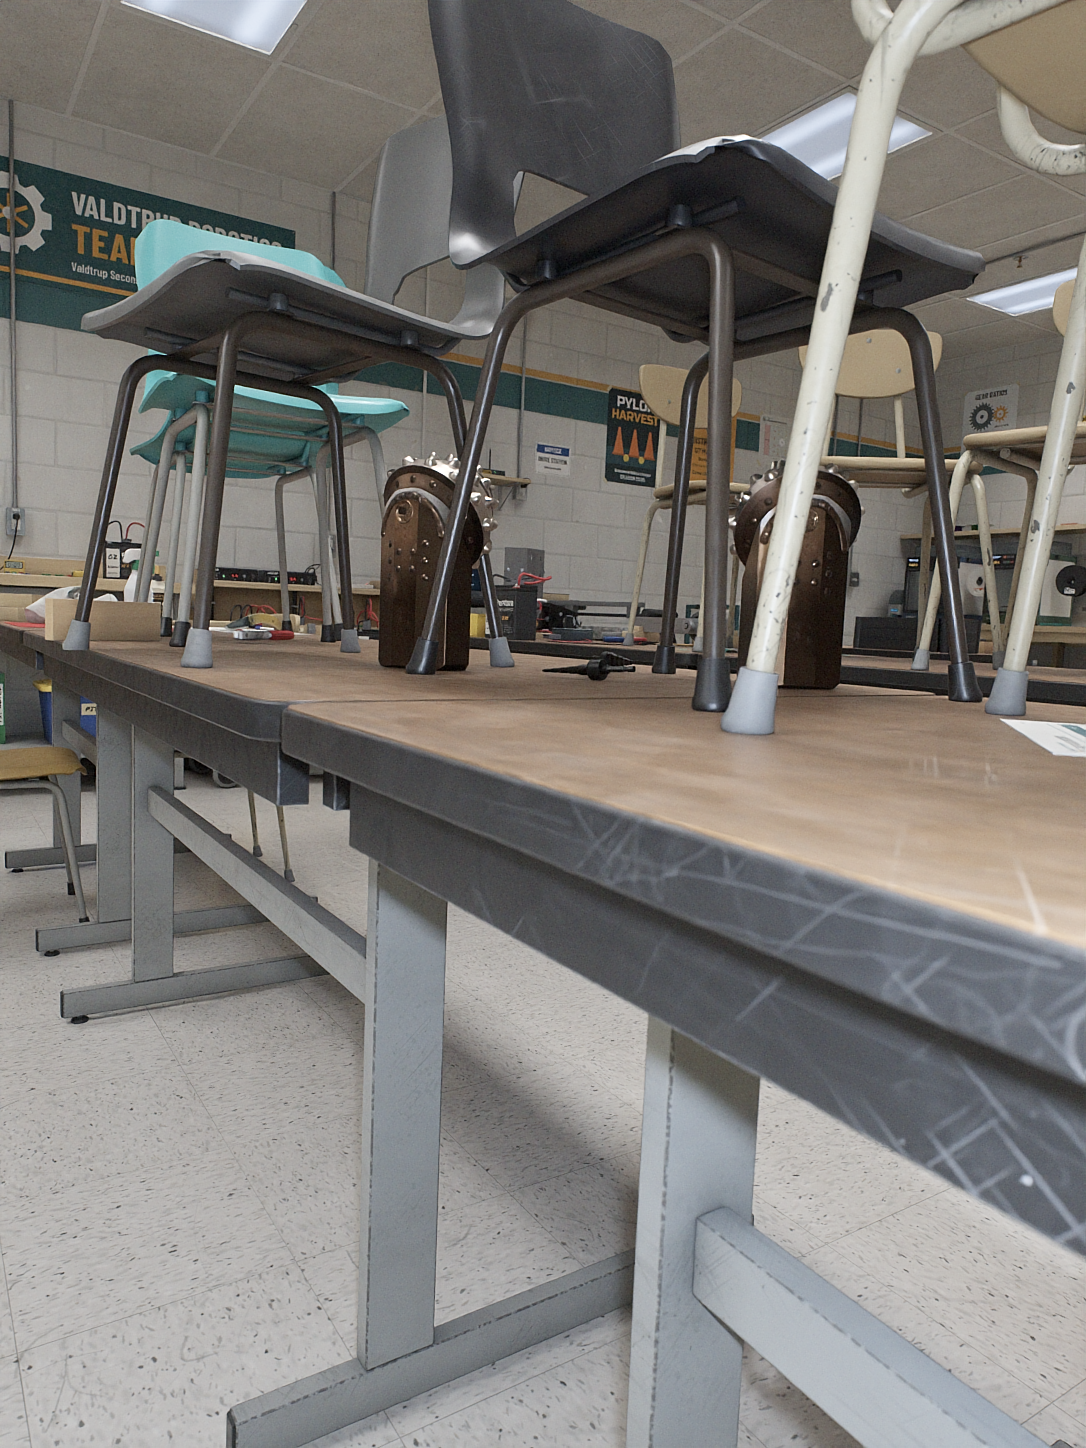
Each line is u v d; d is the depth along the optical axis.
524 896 0.434
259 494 4.911
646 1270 0.588
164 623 1.922
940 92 3.826
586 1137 1.540
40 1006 1.952
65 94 4.112
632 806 0.324
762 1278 0.542
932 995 0.224
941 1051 0.260
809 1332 0.514
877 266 0.922
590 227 0.850
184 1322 1.106
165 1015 1.934
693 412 1.147
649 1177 0.584
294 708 0.606
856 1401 0.489
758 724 0.562
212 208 4.657
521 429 5.658
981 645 4.129
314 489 2.106
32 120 4.228
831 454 7.087
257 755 0.761
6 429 4.293
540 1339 1.078
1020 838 0.298
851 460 1.997
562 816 0.350
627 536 6.174
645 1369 0.591
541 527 5.824
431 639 1.012
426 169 1.379
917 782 0.404
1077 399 0.732
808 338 1.007
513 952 2.383
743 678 0.566
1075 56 0.584
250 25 3.568
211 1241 1.250
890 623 4.084
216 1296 1.150
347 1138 1.508
